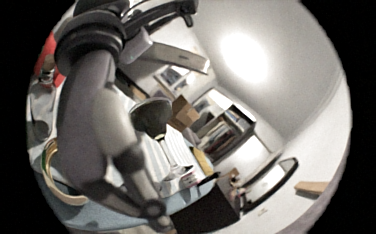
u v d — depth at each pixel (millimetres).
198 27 1742
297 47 403
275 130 2056
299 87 753
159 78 2677
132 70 2249
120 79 1749
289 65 720
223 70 2626
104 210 52
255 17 578
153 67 2488
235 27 1029
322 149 200
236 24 953
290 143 1333
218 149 2332
